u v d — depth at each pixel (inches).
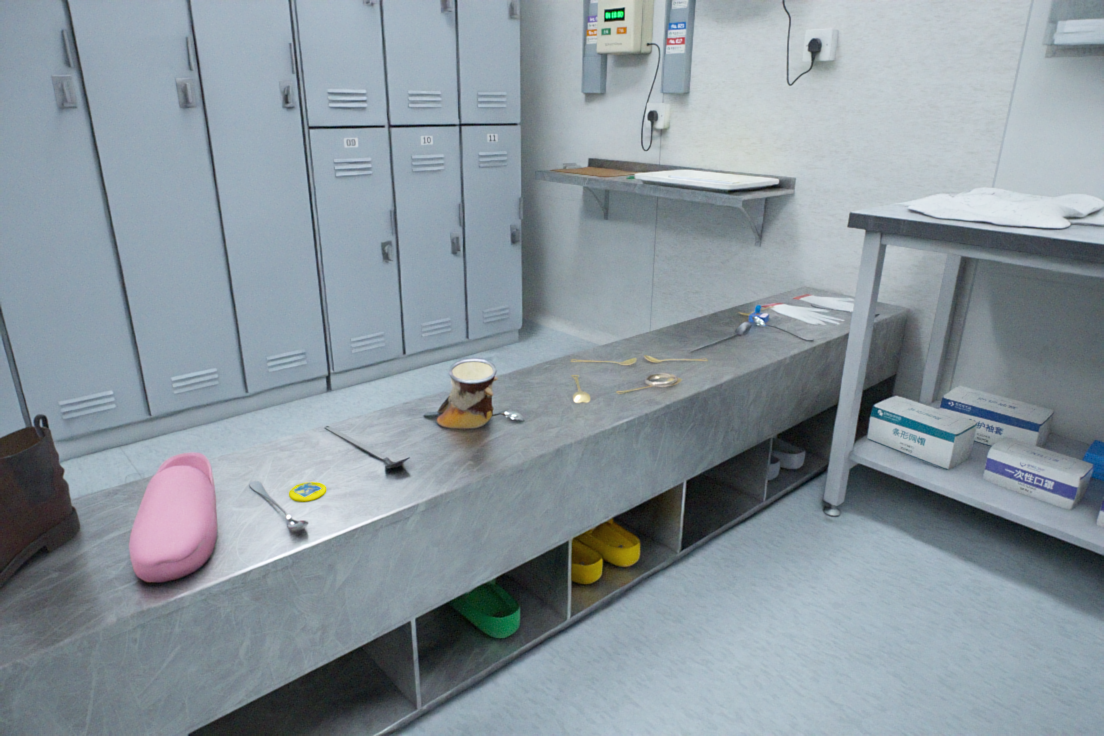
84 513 42.64
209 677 38.15
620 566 64.24
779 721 51.01
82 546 39.55
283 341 98.58
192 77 83.03
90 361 83.73
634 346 72.49
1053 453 66.86
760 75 95.79
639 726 50.46
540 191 133.62
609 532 67.93
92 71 76.70
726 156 102.41
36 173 75.81
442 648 54.71
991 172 78.21
